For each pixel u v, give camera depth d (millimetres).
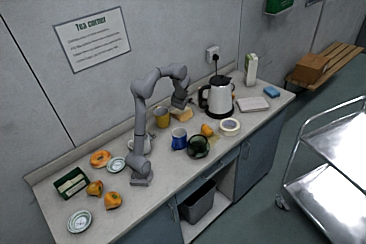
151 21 1184
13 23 832
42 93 1004
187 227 1722
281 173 2140
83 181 1105
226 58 1725
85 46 1027
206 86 1320
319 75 2367
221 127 1306
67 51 989
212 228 1820
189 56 1470
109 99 1235
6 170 1055
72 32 968
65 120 1129
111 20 1049
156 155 1243
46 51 940
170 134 1353
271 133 1659
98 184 1060
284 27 2060
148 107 1443
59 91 1047
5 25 821
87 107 1173
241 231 1786
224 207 1814
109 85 1197
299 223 1796
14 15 824
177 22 1291
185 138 1220
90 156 1276
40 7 861
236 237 1757
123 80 1237
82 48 1023
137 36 1172
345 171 1234
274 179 2099
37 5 853
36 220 1287
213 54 1554
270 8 1702
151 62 1301
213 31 1507
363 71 3263
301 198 1687
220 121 1402
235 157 1495
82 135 1229
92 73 1108
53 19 905
